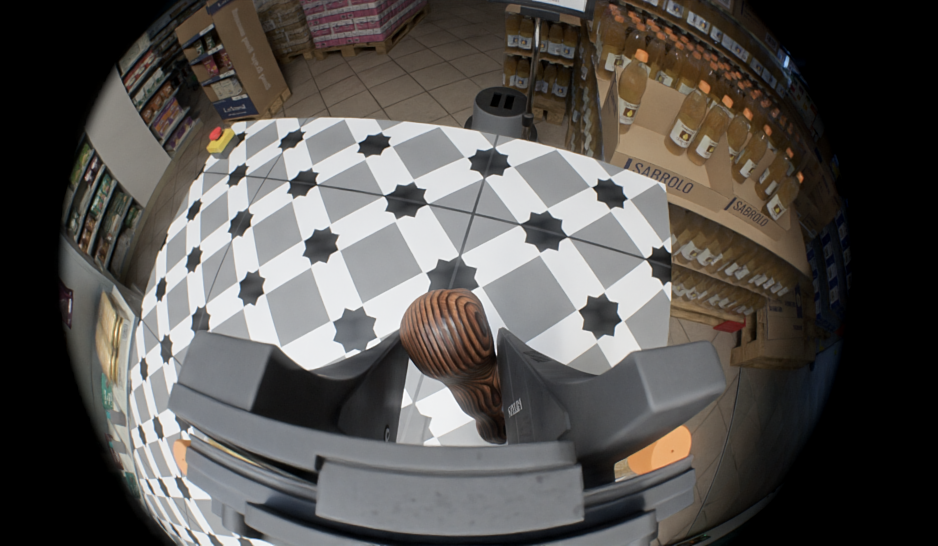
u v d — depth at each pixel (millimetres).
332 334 446
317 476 52
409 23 2411
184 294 484
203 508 285
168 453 330
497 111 1315
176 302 477
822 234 829
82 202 795
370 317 454
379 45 2197
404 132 596
